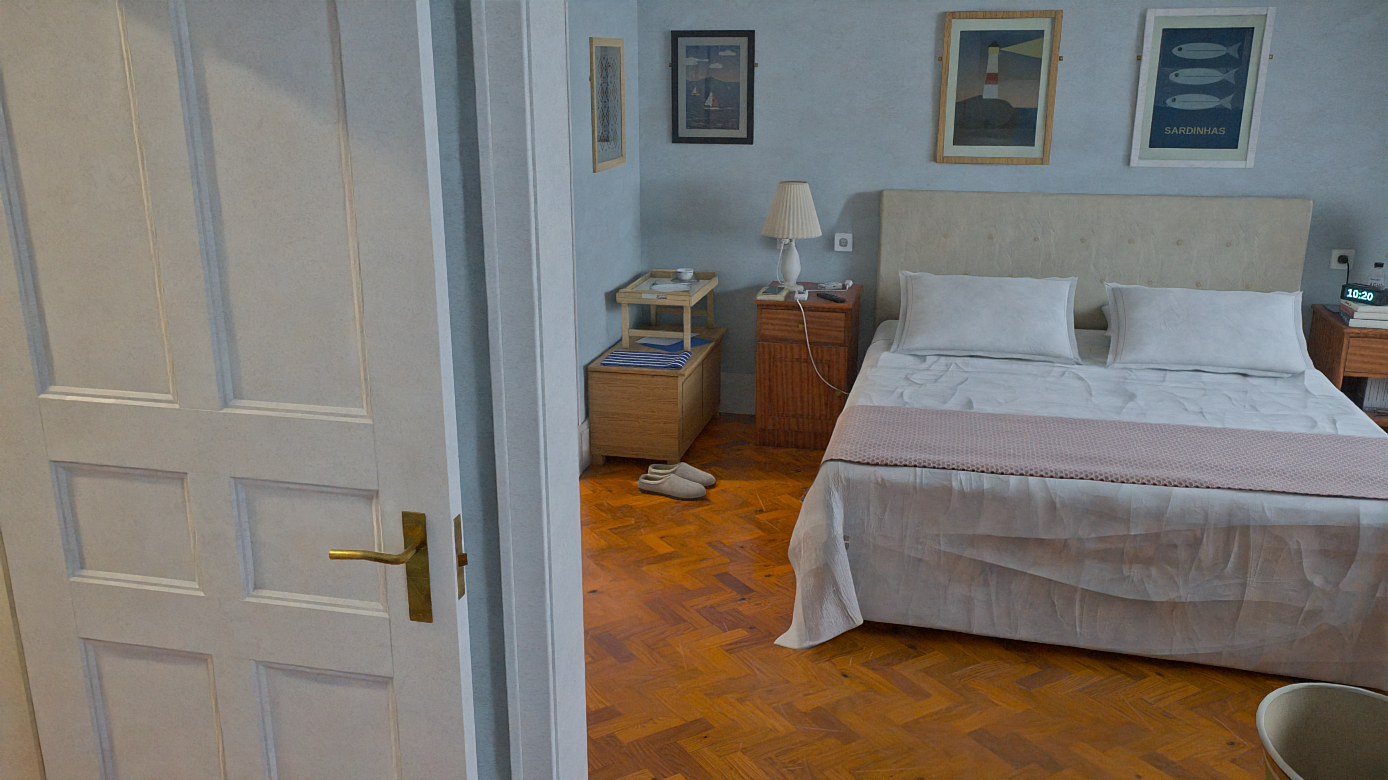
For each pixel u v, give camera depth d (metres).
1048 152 5.125
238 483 1.849
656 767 2.924
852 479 3.465
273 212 1.703
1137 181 5.094
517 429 1.867
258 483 1.838
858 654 3.475
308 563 1.865
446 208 1.806
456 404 1.899
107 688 2.042
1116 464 3.437
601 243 5.110
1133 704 3.213
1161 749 3.006
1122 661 3.440
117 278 1.800
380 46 1.583
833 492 3.473
